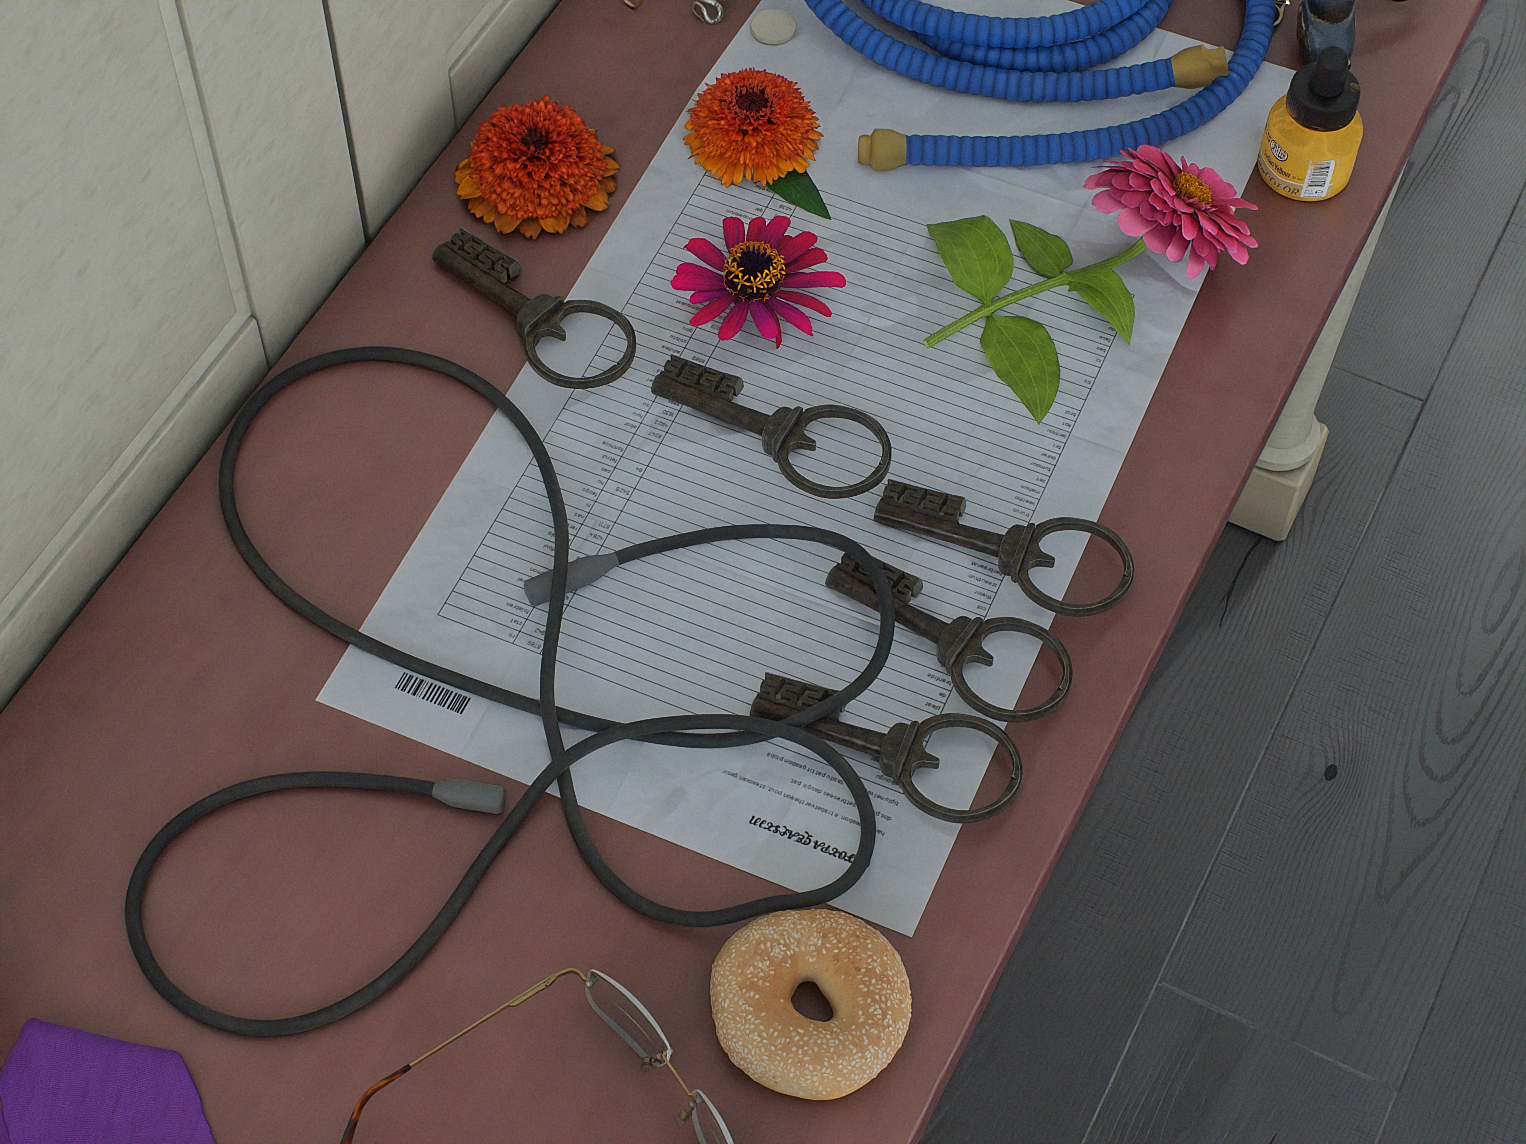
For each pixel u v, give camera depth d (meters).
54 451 1.146
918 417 1.273
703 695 1.182
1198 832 2.003
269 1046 1.083
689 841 1.140
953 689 1.186
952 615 1.208
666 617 1.206
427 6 1.294
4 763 1.157
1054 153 1.356
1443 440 2.220
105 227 1.111
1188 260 1.299
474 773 1.158
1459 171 2.396
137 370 1.185
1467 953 1.949
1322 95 1.313
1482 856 1.995
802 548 1.229
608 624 1.203
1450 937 1.956
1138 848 1.995
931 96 1.396
